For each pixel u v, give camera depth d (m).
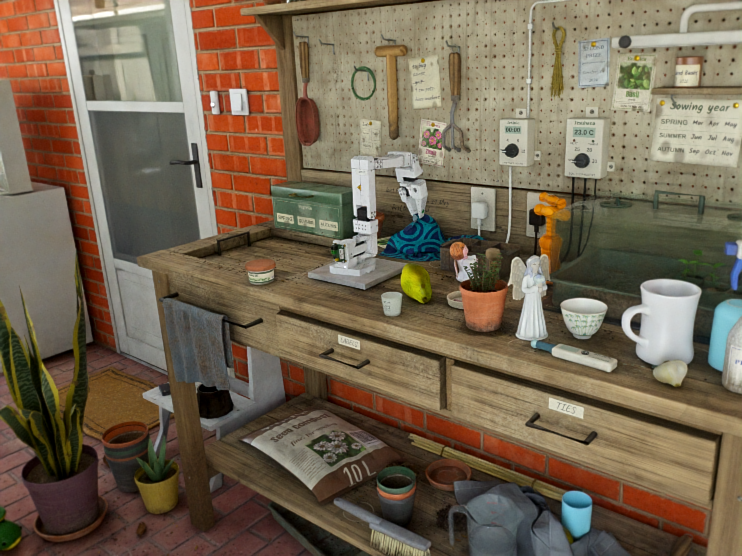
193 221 2.695
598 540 1.608
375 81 1.844
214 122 2.431
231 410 2.291
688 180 1.417
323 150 2.069
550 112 1.570
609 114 1.485
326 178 2.077
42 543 2.070
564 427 1.120
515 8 1.557
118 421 2.750
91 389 3.036
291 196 1.968
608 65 1.457
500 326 1.260
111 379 3.119
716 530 1.012
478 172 1.738
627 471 1.067
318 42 1.965
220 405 2.253
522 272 1.192
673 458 1.011
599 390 1.047
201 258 1.911
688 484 1.007
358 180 1.559
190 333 1.723
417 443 2.063
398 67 1.809
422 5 1.712
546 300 1.375
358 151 1.985
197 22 2.343
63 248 3.289
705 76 1.344
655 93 1.354
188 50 2.421
